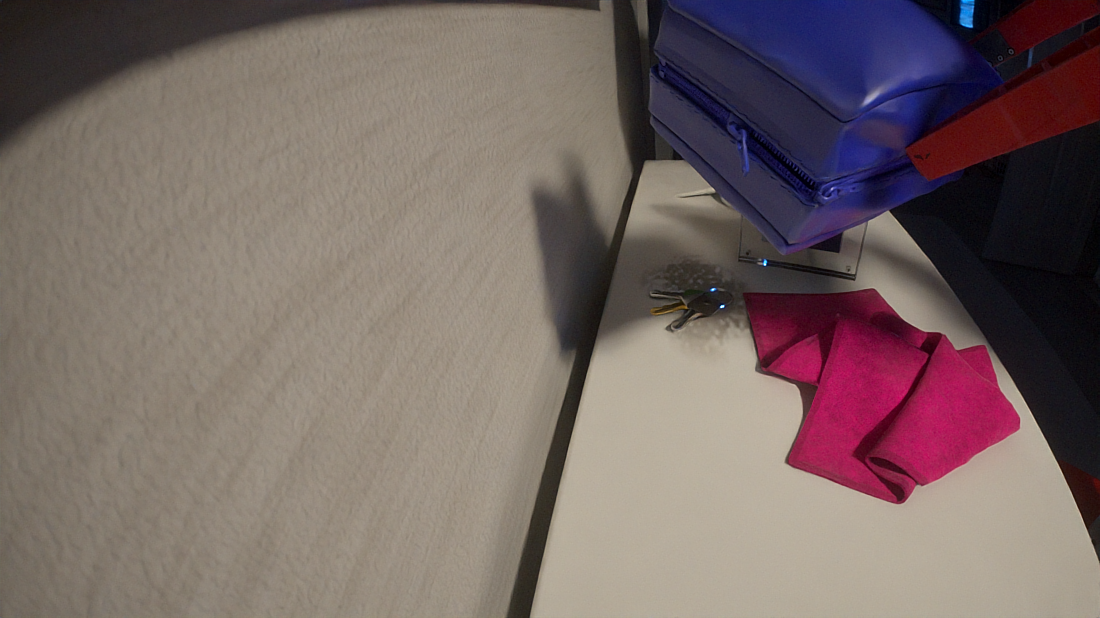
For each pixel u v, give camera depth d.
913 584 0.185
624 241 0.464
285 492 0.087
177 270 0.057
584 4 0.345
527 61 0.231
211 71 0.053
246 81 0.063
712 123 0.128
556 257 0.318
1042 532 0.188
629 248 0.451
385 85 0.114
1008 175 1.649
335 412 0.108
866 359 0.269
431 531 0.156
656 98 0.146
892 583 0.188
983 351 0.288
